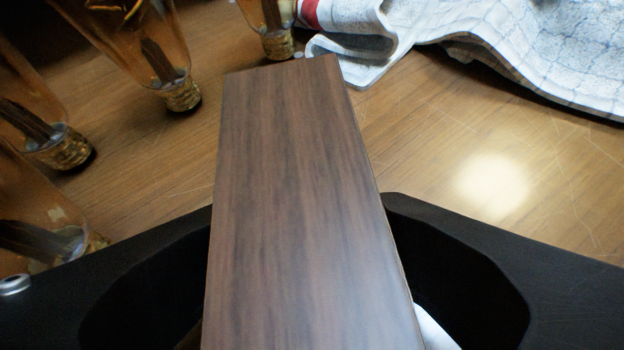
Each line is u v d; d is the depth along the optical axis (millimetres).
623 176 136
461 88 183
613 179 136
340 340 54
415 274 77
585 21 158
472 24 171
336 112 89
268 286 62
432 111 174
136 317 56
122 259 58
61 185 176
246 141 87
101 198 166
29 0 357
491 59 180
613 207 128
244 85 103
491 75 186
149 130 195
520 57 168
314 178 76
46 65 264
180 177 168
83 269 55
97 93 228
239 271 64
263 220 71
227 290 62
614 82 158
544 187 138
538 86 162
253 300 60
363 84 190
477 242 60
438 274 69
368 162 77
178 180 167
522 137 156
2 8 348
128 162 180
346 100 92
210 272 65
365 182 74
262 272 64
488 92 178
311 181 76
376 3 169
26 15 338
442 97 180
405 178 150
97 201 165
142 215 156
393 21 217
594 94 157
